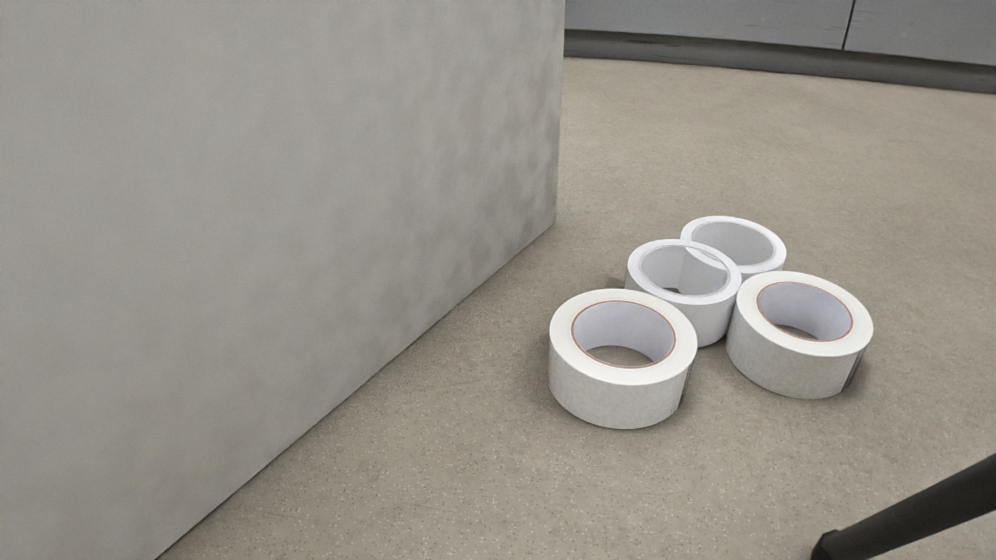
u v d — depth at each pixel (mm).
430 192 495
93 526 328
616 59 1228
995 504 228
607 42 1213
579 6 1159
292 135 362
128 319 310
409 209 480
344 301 453
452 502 416
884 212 719
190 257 331
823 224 697
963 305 567
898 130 933
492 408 486
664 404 456
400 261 493
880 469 419
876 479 412
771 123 950
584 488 422
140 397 331
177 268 326
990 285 592
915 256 639
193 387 361
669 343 487
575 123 949
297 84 352
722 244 626
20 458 280
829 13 1064
